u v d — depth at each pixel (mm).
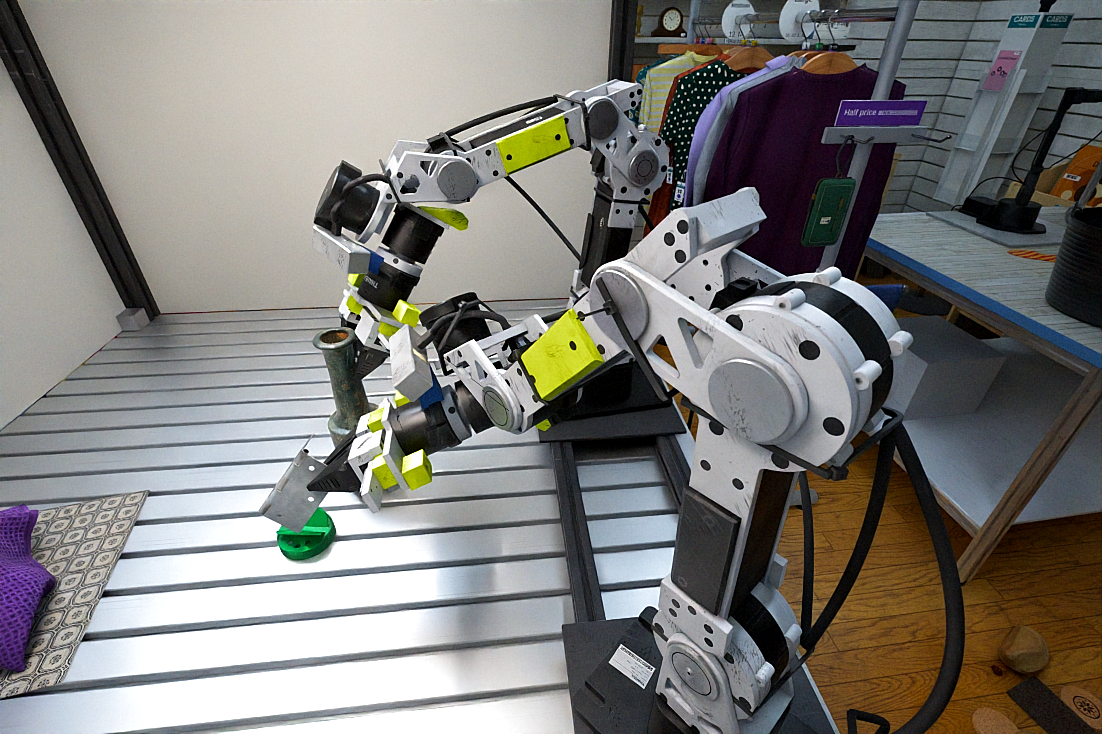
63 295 957
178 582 604
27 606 530
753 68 1684
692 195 1523
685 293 322
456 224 627
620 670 482
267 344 1059
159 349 1038
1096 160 2315
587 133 594
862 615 1494
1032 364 2218
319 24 912
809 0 1336
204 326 1119
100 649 538
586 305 309
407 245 601
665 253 251
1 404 829
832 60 1248
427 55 955
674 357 262
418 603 588
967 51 3139
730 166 1353
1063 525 1777
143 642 545
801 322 215
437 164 561
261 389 927
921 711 260
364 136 1017
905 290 1248
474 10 926
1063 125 2647
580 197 1129
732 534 280
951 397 1856
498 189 1100
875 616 1491
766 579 363
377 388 934
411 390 439
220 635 552
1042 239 1761
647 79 1930
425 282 1197
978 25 3060
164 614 571
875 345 224
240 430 833
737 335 231
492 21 937
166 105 952
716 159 1337
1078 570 1628
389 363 1010
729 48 1964
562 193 1120
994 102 2596
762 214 264
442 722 485
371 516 689
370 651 540
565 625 528
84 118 949
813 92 1283
